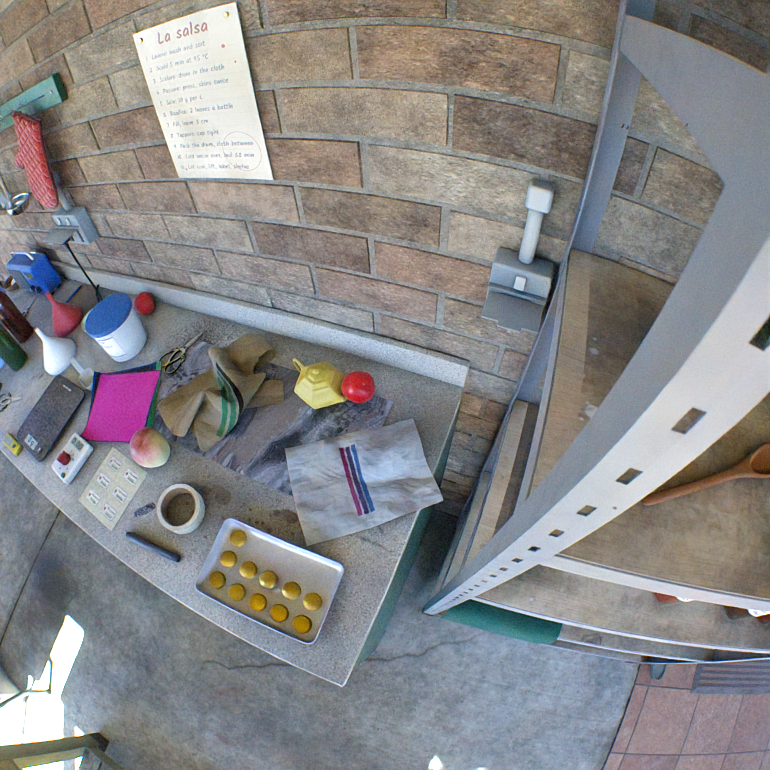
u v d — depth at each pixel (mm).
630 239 438
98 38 397
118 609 1374
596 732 1007
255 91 460
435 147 460
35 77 476
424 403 812
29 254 1003
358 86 418
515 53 313
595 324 412
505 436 762
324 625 595
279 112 484
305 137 510
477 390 848
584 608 571
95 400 858
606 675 1136
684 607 534
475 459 1103
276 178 585
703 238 93
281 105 473
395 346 804
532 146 402
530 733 1056
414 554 1226
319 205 608
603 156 366
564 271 478
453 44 330
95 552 1515
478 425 959
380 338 816
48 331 1031
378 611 626
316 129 490
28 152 595
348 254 676
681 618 524
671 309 115
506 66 331
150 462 719
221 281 877
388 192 544
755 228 62
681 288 108
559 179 422
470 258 590
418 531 941
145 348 945
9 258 1331
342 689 1220
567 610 574
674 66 113
